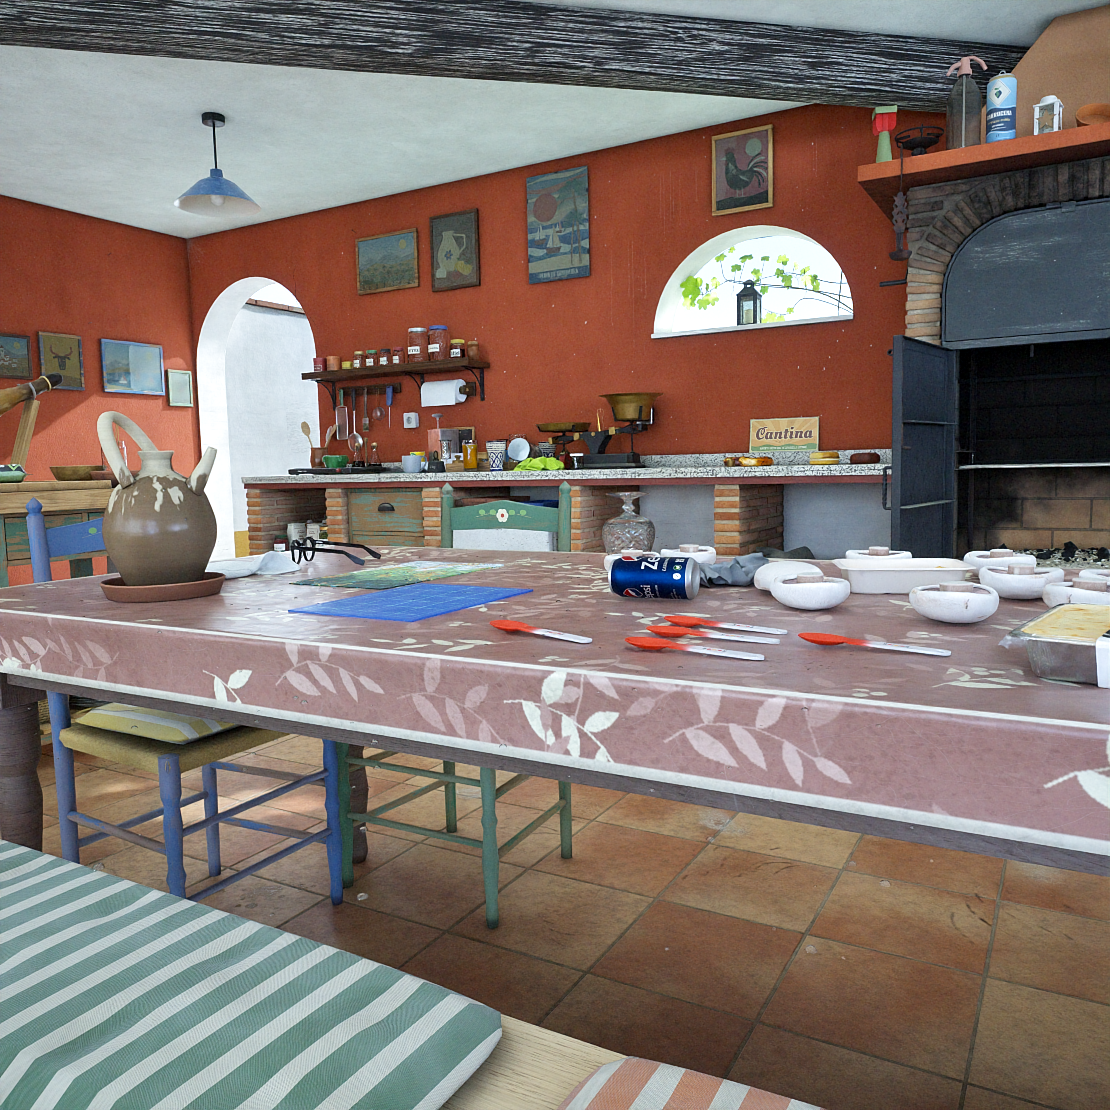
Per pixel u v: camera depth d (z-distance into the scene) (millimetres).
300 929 1888
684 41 2991
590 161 4270
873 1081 1387
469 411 4742
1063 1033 1491
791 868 2114
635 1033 1518
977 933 1808
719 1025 1534
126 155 4169
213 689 1100
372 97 3582
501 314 4591
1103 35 2966
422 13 2803
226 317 5782
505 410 4632
